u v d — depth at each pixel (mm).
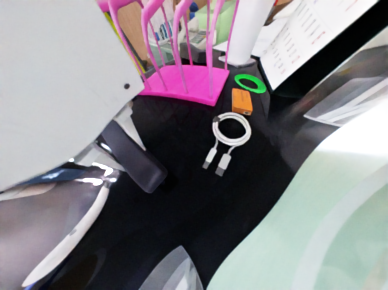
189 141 192
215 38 450
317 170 148
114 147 125
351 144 162
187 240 127
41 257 142
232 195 150
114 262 124
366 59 232
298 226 122
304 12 208
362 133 169
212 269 108
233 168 166
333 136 171
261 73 275
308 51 166
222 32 448
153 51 746
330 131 168
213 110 215
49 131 52
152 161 130
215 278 111
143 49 1294
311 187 139
